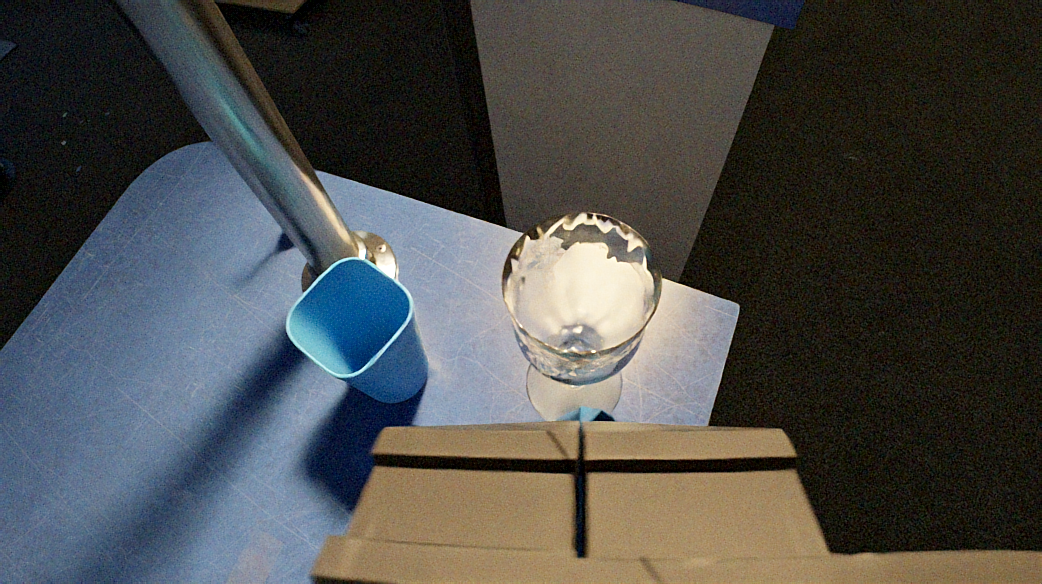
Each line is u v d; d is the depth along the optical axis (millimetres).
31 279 1609
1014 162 1502
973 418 1186
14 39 2251
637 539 54
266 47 2006
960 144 1547
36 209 1748
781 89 1694
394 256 426
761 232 1462
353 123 1766
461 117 1734
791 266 1409
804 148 1580
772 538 52
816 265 1404
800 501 56
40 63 2144
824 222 1460
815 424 1222
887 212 1459
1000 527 1076
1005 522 1080
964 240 1399
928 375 1243
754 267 1417
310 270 395
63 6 2337
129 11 189
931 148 1548
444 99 1778
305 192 314
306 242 348
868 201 1480
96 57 2117
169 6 193
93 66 2090
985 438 1163
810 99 1667
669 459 61
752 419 1243
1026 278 1331
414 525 58
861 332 1310
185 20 201
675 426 86
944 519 1096
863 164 1539
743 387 1279
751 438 63
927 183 1492
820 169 1541
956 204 1452
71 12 2305
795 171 1544
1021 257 1360
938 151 1541
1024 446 1145
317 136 1756
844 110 1638
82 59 2122
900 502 1123
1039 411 1177
